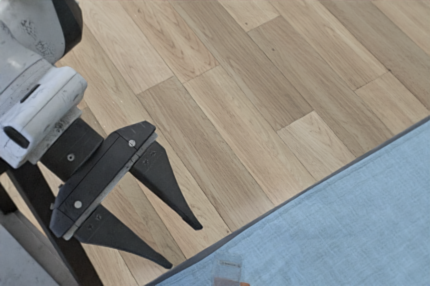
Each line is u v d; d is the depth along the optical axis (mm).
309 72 1946
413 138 705
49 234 989
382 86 1908
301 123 1848
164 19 2082
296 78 1935
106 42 2038
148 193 1743
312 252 638
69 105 481
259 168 1773
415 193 669
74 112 536
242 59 1982
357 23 2045
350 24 2043
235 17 2077
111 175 544
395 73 1933
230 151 1805
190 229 1682
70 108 534
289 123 1850
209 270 632
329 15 2067
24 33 593
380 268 626
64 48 635
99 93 1930
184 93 1919
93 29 2070
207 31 2049
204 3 2114
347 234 647
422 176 679
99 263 1640
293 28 2042
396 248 637
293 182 1746
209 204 1719
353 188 675
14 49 520
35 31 598
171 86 1935
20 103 492
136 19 2086
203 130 1846
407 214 657
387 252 635
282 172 1764
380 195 669
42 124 464
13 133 484
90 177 537
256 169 1772
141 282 1609
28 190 864
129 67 1980
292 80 1932
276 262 634
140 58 1998
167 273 633
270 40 2019
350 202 666
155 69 1973
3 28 525
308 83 1924
